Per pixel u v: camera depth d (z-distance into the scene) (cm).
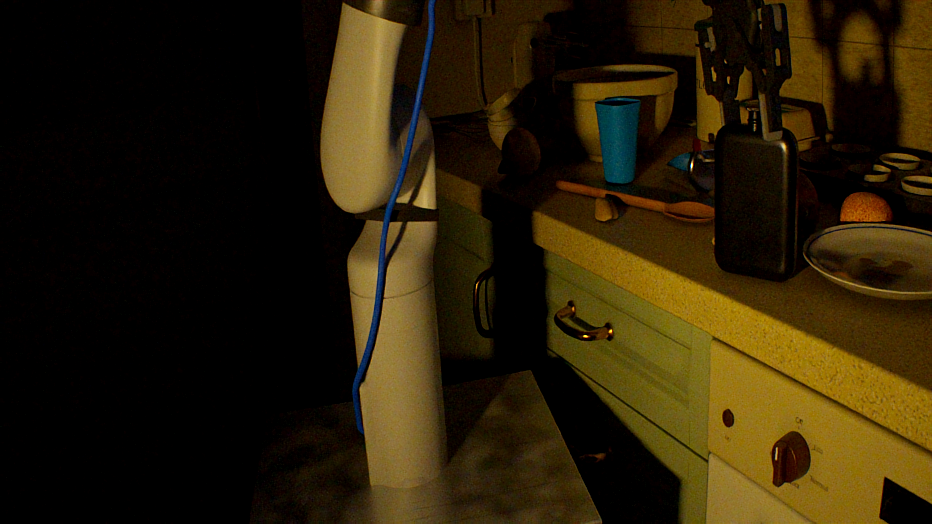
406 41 172.7
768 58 68.8
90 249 173.1
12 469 171.3
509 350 130.4
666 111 125.6
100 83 168.2
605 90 121.2
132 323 181.0
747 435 76.9
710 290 76.7
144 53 172.0
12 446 170.5
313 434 91.6
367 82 68.5
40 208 164.6
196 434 193.7
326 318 175.8
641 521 100.3
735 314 73.4
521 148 120.6
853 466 63.9
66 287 171.6
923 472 56.8
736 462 79.0
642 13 168.7
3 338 165.8
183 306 186.7
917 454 57.3
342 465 84.9
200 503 195.9
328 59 163.5
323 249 170.7
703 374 84.4
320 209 168.6
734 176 76.7
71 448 178.0
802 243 85.7
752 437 76.2
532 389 96.8
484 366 141.6
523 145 120.6
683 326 86.6
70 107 165.7
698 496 88.1
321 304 178.4
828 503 67.2
